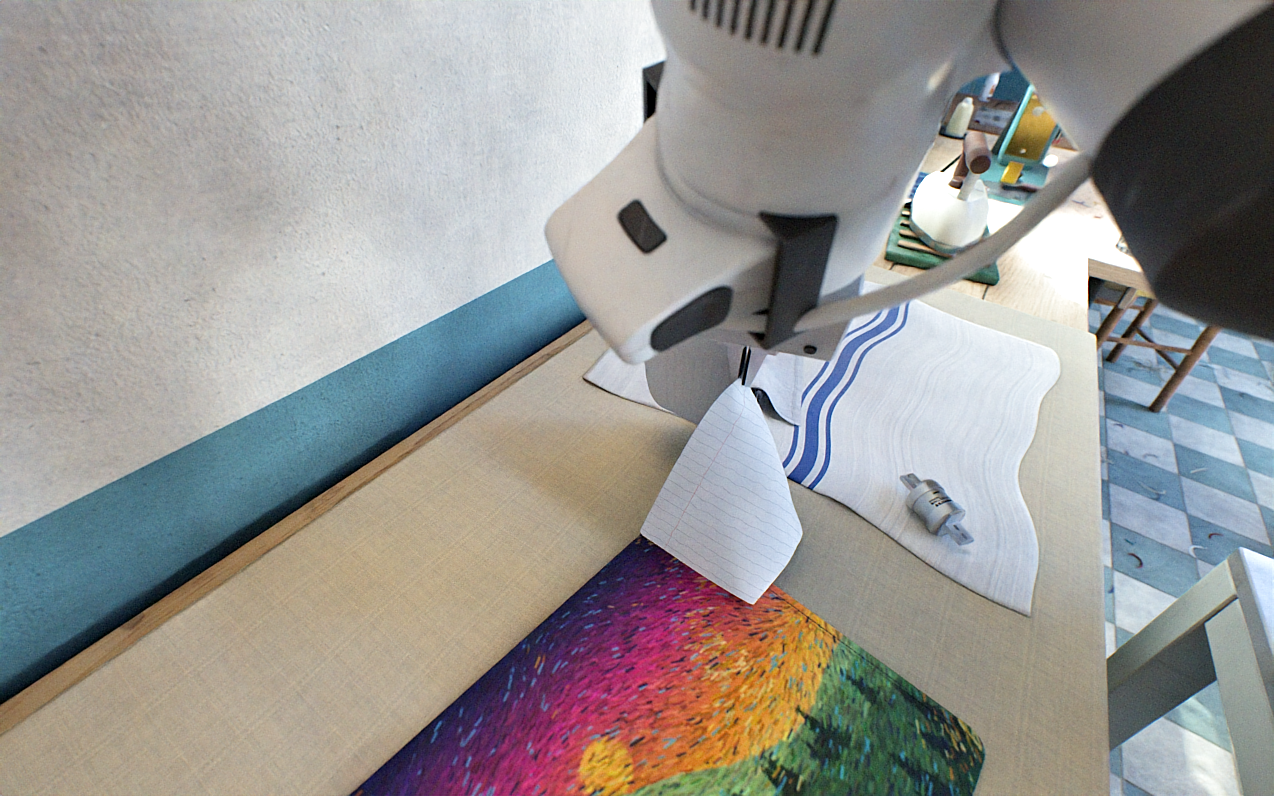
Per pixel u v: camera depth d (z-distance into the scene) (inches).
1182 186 4.09
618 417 20.37
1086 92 4.89
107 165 10.39
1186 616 18.43
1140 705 20.17
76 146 9.94
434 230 17.29
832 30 4.59
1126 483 71.18
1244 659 15.61
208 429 13.91
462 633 13.67
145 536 13.66
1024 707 13.36
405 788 11.04
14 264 9.89
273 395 15.00
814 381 23.04
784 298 7.18
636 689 12.86
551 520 16.53
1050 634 14.93
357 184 14.61
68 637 13.09
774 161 6.07
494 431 19.28
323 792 10.98
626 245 7.62
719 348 14.48
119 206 10.77
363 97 13.84
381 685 12.60
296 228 13.75
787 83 5.08
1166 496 69.90
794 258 6.65
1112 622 55.27
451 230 17.85
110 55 9.84
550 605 14.43
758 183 6.33
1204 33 3.88
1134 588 58.65
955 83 6.49
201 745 11.43
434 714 12.22
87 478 12.14
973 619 15.09
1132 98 4.44
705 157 6.51
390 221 15.87
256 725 11.78
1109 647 53.10
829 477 18.76
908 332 26.80
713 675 13.25
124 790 10.75
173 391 12.89
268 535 15.93
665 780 11.50
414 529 15.91
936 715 12.95
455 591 14.52
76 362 11.18
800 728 12.49
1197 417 83.79
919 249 34.34
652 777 11.52
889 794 11.63
